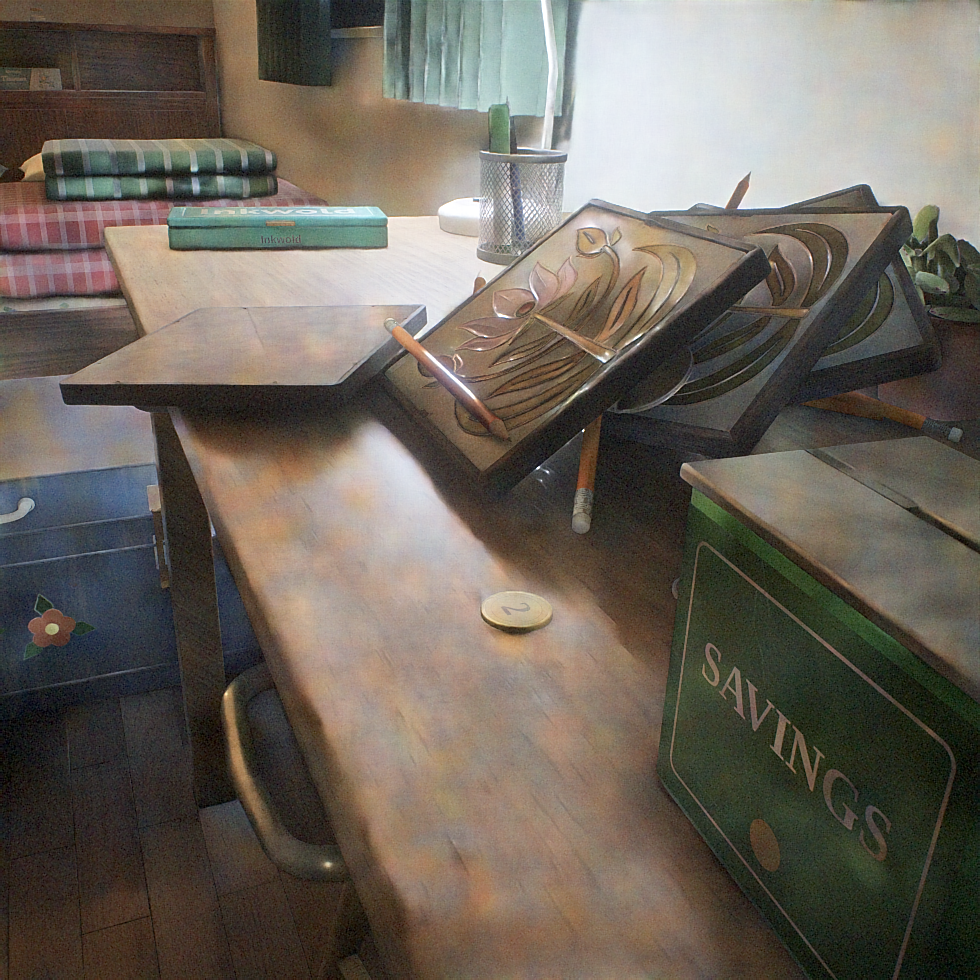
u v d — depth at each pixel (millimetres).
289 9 2180
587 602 345
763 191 955
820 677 187
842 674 180
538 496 428
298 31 2137
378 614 334
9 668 1405
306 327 593
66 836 1234
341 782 257
